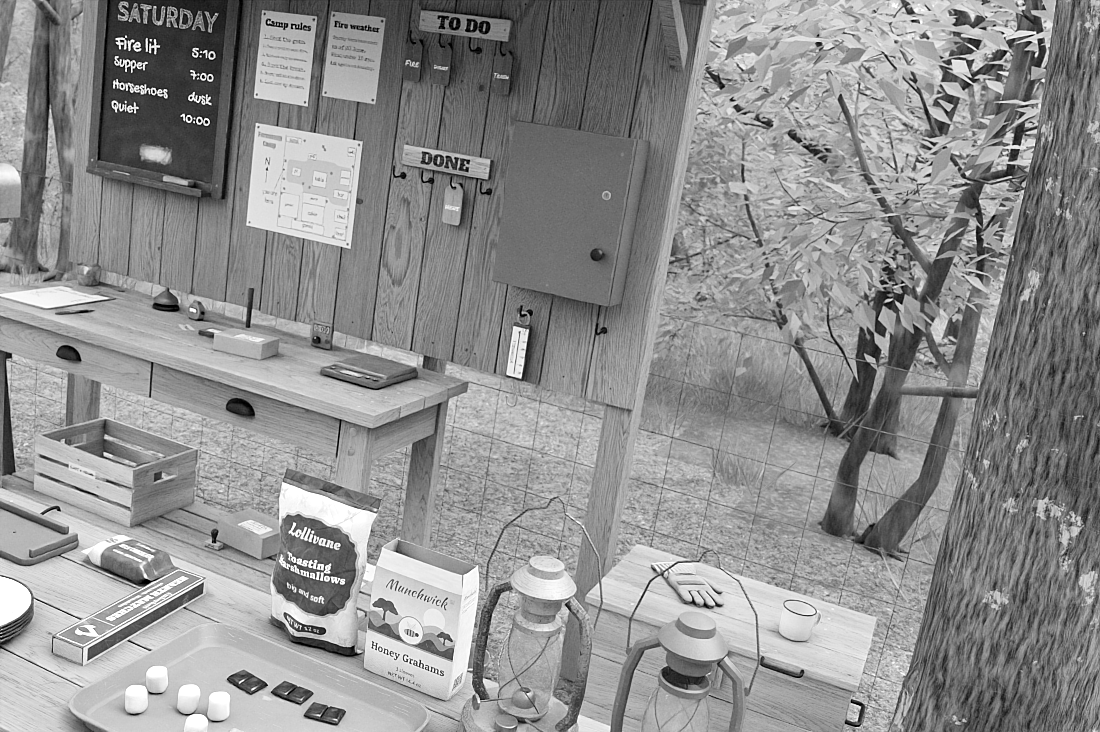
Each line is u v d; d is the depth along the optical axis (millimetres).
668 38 2637
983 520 2054
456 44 2990
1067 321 1912
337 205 3235
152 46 3421
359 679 1493
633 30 2775
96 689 1375
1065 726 2033
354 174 3193
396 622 1536
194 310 3319
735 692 1268
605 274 2777
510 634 1388
